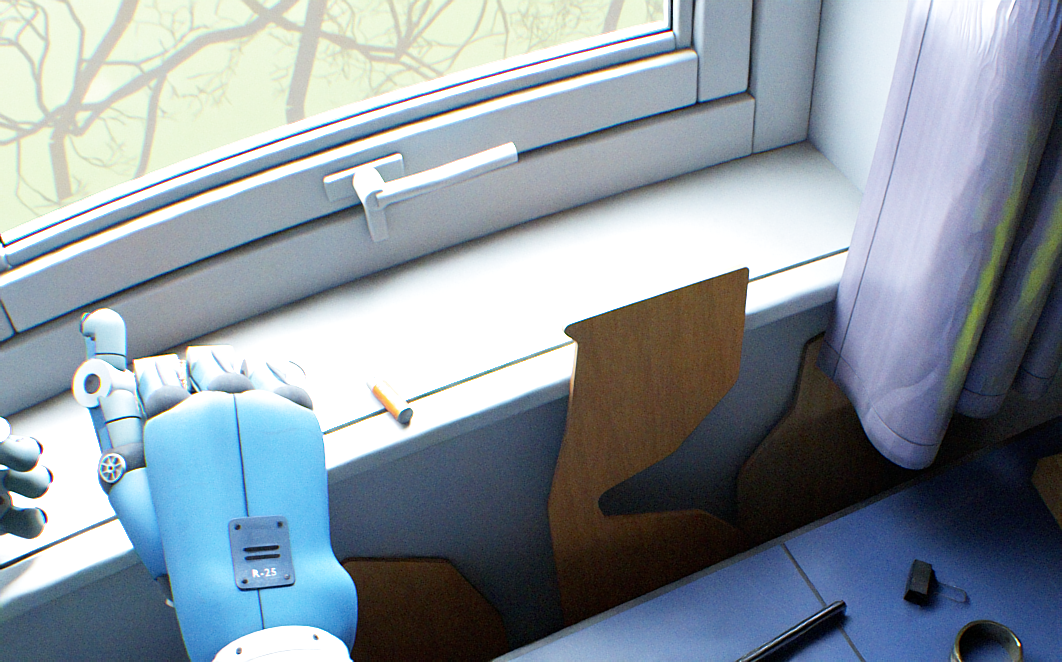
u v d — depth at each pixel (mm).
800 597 938
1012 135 660
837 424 1097
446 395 826
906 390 861
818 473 1138
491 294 891
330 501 863
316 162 811
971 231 727
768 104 968
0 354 773
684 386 898
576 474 910
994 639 914
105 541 746
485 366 844
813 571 953
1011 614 930
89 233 762
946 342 804
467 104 850
